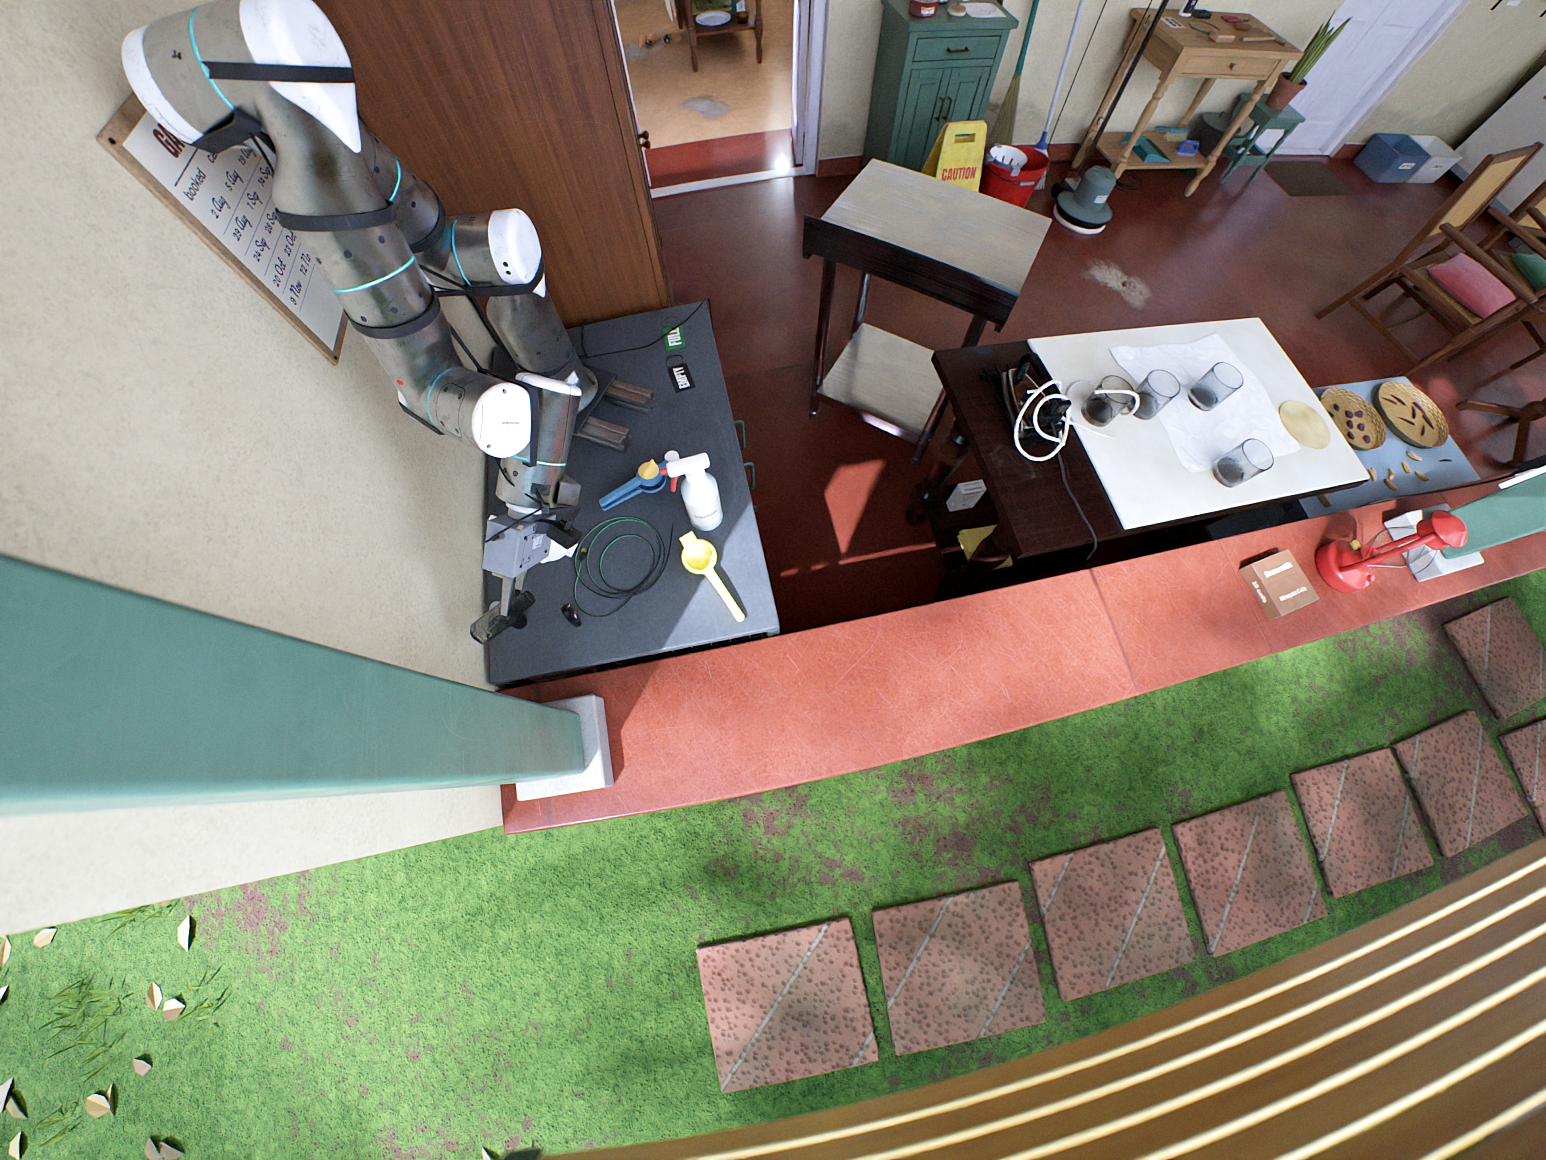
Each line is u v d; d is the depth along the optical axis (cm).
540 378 65.7
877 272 126.6
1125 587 98.0
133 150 36.7
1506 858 17.3
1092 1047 16.0
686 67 325.4
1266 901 136.7
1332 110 256.8
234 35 31.3
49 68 30.2
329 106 37.3
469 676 88.3
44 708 17.0
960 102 207.5
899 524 189.9
